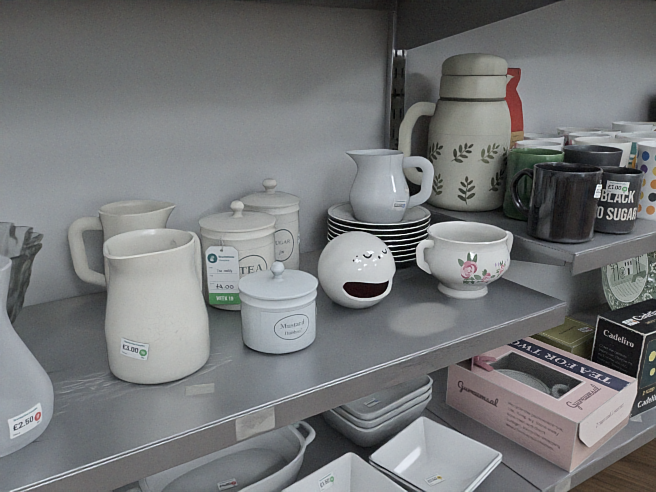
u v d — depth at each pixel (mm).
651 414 976
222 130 790
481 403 939
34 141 668
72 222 714
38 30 643
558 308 704
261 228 659
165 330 511
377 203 800
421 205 932
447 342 606
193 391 513
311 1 794
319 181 898
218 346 596
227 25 757
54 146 681
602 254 728
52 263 713
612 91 1255
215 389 516
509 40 1046
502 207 920
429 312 680
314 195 900
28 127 662
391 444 814
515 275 1235
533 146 913
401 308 691
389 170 801
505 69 855
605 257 733
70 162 695
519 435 892
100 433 454
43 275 711
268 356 575
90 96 689
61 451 433
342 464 750
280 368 552
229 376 538
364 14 866
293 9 802
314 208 906
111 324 517
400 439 828
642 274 1363
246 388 518
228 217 684
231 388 518
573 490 1248
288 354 579
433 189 907
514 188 798
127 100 713
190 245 522
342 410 873
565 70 1152
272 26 791
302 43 822
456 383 974
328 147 891
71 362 563
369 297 708
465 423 948
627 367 952
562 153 813
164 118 743
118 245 544
